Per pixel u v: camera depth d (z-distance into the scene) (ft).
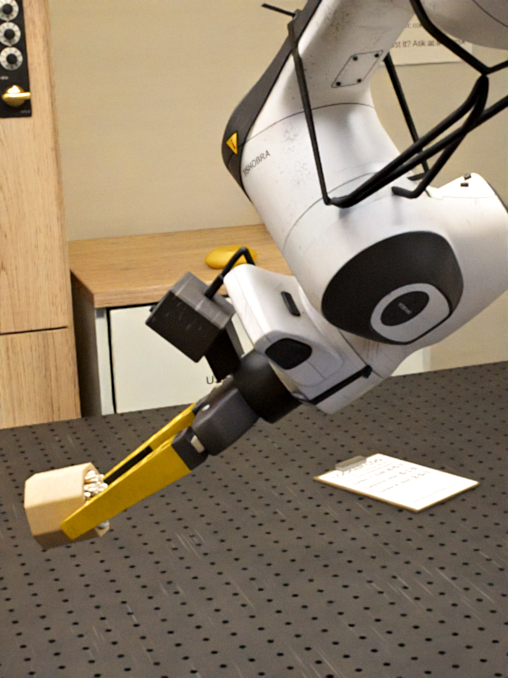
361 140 2.484
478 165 8.479
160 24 7.625
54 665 3.465
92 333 6.406
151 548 4.218
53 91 5.969
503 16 1.886
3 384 6.140
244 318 2.627
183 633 3.617
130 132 7.715
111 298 6.196
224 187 7.973
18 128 5.893
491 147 8.478
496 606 3.702
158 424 5.538
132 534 4.342
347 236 2.385
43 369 6.184
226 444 2.767
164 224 7.908
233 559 4.104
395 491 4.595
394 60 8.113
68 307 6.221
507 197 8.598
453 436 5.216
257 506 4.547
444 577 3.907
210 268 6.657
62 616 3.754
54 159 5.976
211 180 7.937
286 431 5.370
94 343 6.381
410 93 8.216
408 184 2.460
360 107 2.553
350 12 2.286
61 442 5.349
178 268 6.694
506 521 4.319
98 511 2.893
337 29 2.329
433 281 2.423
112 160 7.719
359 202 2.319
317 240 2.422
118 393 6.336
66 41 7.479
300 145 2.484
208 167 7.913
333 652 3.472
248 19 7.783
